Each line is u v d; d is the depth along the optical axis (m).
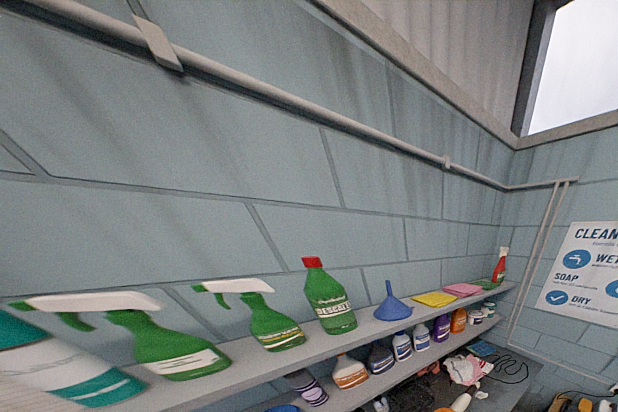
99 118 0.253
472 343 1.512
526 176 0.879
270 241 0.430
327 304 0.444
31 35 0.211
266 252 0.435
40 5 0.203
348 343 0.456
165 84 0.272
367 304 0.699
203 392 0.319
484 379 1.138
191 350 0.323
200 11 0.265
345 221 0.518
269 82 0.331
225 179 0.347
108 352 0.348
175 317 0.385
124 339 0.354
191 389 0.324
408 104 0.490
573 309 1.015
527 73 0.760
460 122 0.614
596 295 0.914
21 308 0.221
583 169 0.745
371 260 0.626
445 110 0.562
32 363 0.229
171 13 0.253
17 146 0.230
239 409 0.559
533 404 1.600
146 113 0.272
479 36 0.591
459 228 0.851
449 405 0.957
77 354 0.257
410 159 0.559
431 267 0.845
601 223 0.781
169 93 0.277
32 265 0.268
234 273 0.414
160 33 0.245
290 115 0.364
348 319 0.504
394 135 0.501
